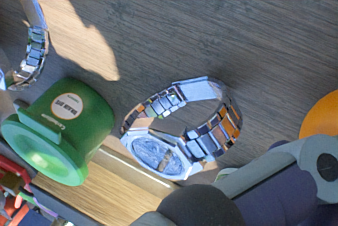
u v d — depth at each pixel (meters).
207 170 0.306
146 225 0.073
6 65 0.223
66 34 0.259
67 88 0.289
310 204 0.086
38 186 0.379
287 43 0.175
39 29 0.265
